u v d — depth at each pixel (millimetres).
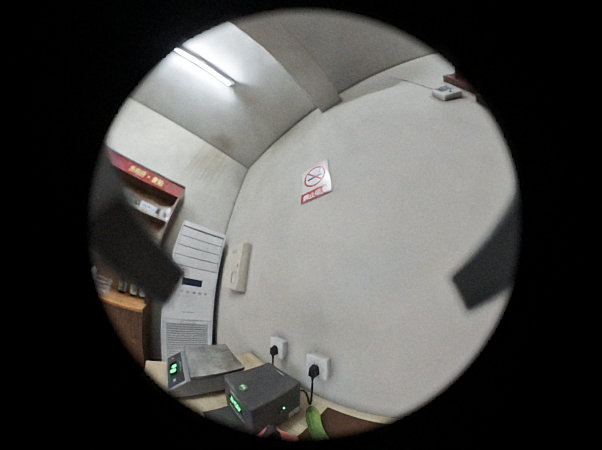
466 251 184
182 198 1135
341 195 544
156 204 909
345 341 305
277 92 1063
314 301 439
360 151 557
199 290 906
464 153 219
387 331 249
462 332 115
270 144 1767
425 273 248
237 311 761
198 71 601
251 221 1094
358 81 886
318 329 379
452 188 246
